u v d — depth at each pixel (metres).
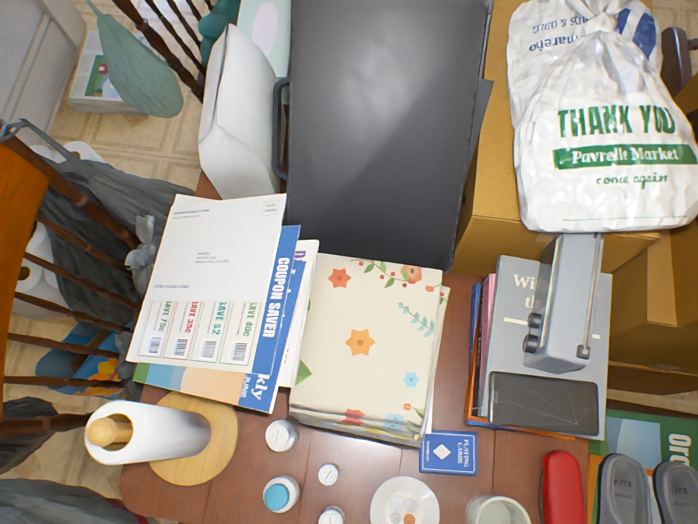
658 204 0.583
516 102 0.736
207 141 0.832
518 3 0.845
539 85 0.638
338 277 0.726
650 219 0.585
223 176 0.935
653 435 1.095
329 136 0.731
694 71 1.969
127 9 1.117
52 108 1.965
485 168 0.756
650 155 0.585
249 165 0.892
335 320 0.708
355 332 0.703
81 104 1.948
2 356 0.856
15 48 1.776
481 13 0.664
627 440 1.093
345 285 0.722
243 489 0.873
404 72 0.695
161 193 1.145
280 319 0.708
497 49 0.819
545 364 0.689
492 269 0.930
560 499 0.820
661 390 1.515
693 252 0.889
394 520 0.844
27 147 0.900
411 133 0.720
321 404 0.679
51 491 0.876
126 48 1.173
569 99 0.591
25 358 1.696
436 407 0.906
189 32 1.393
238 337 0.732
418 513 0.848
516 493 0.861
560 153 0.601
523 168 0.628
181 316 0.801
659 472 1.000
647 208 0.587
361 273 0.726
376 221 0.766
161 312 0.825
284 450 0.837
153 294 0.841
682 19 2.043
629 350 1.132
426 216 0.757
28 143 1.872
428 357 0.693
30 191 0.917
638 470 1.002
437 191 0.744
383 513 0.848
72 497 0.886
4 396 1.660
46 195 1.022
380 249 0.780
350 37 0.686
